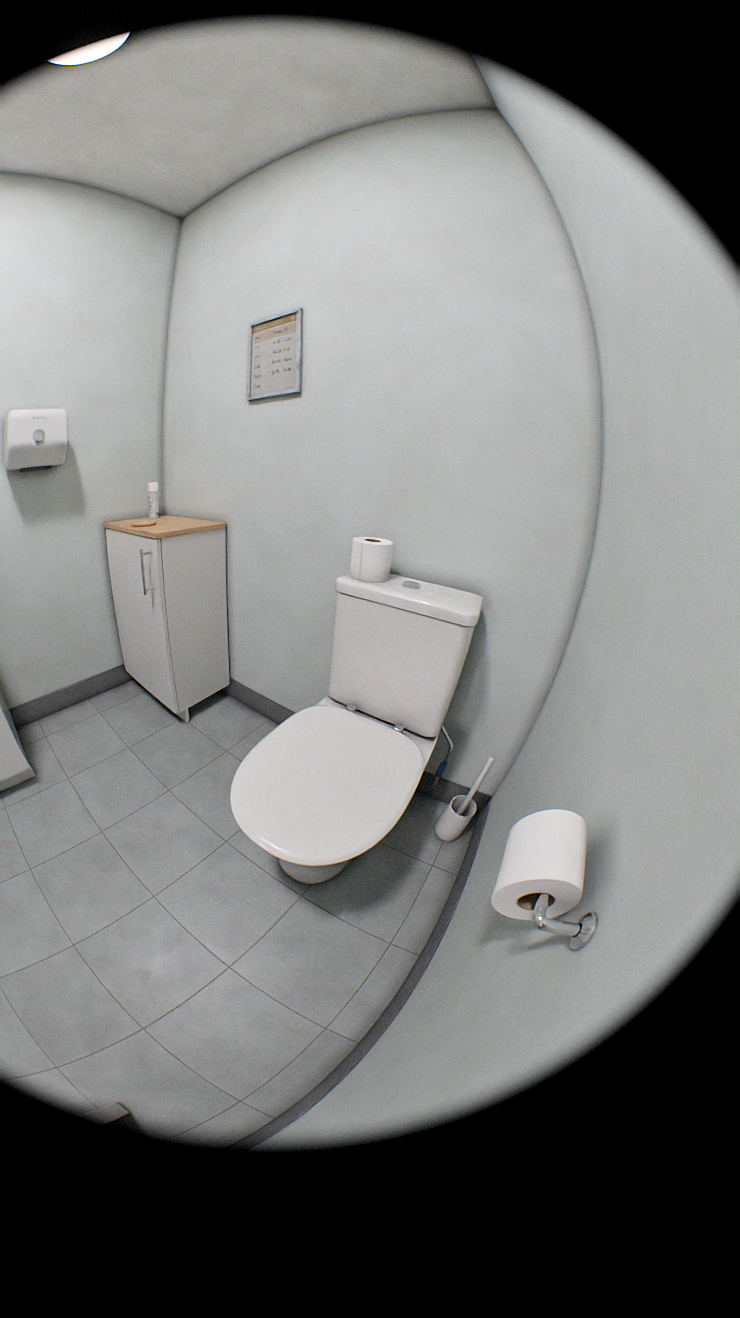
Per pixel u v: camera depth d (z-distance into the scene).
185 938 0.498
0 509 0.982
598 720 0.315
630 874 0.081
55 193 0.519
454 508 0.765
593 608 0.475
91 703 1.425
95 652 1.461
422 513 0.826
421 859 0.723
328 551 1.051
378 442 0.855
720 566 0.095
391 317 0.708
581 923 0.094
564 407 0.502
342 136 0.433
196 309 1.161
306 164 0.587
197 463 1.367
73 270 0.831
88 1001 0.236
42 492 1.111
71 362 1.026
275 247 0.835
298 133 0.451
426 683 0.731
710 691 0.086
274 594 1.246
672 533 0.192
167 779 1.058
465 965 0.222
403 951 0.439
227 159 0.621
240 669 1.489
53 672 1.290
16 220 0.488
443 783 0.920
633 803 0.141
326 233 0.704
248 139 0.493
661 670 0.181
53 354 0.951
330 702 0.944
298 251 0.791
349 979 0.385
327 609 1.104
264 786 0.594
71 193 0.573
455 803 0.822
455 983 0.195
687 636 0.142
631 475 0.317
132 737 1.249
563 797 0.320
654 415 0.205
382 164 0.450
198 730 1.338
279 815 0.525
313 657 1.191
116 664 1.570
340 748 0.698
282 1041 0.218
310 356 0.908
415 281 0.620
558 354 0.462
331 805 0.545
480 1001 0.111
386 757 0.662
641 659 0.236
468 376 0.639
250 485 1.200
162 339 1.315
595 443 0.473
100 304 1.007
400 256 0.609
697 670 0.114
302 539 1.106
